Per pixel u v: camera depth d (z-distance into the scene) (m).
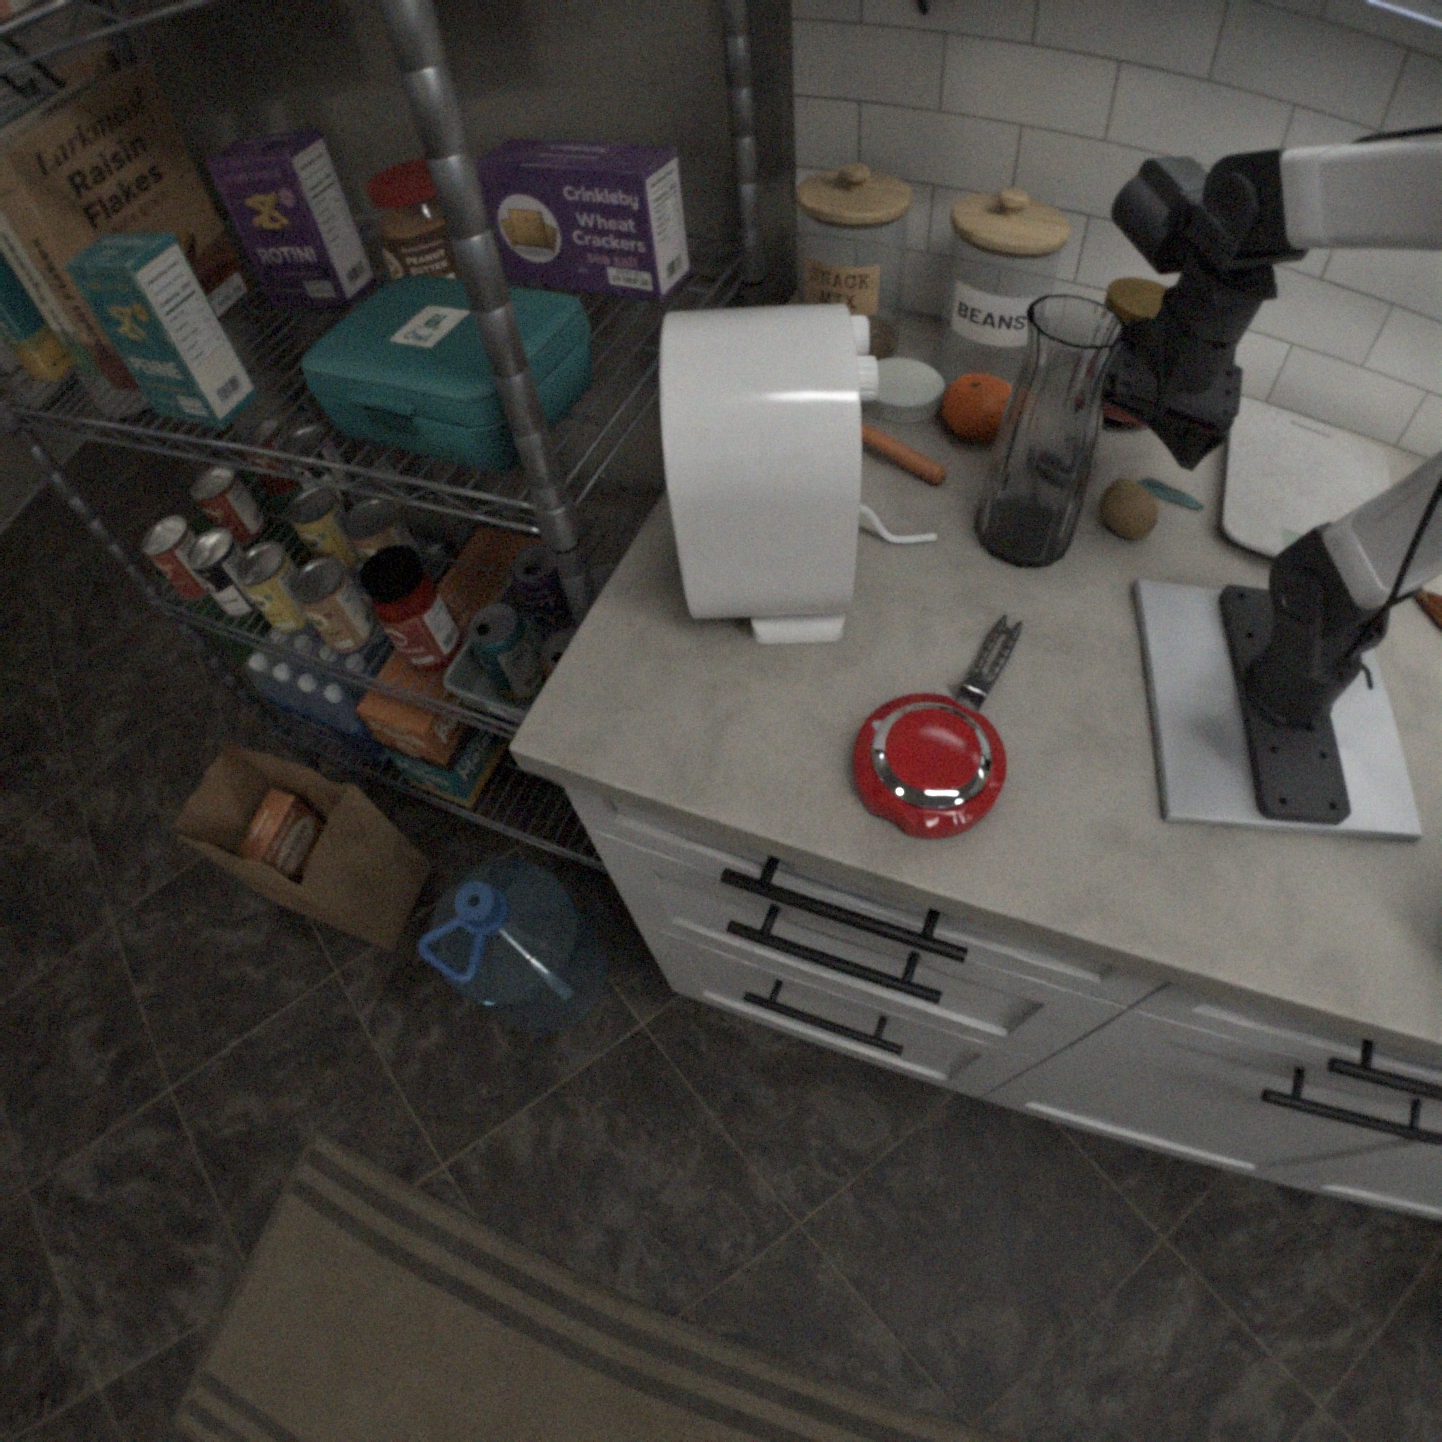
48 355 0.806
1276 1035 0.573
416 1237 1.185
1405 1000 0.444
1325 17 0.442
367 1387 1.055
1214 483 0.687
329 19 0.733
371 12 0.717
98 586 2.028
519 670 0.962
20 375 2.428
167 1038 1.371
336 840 1.242
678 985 1.232
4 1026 1.382
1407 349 0.626
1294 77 0.492
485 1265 1.161
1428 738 0.540
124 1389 1.027
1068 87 0.583
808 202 0.654
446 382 0.574
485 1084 1.320
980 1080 1.055
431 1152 1.262
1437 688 0.562
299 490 1.581
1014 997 0.736
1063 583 0.634
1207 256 0.443
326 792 1.340
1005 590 0.634
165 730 1.746
